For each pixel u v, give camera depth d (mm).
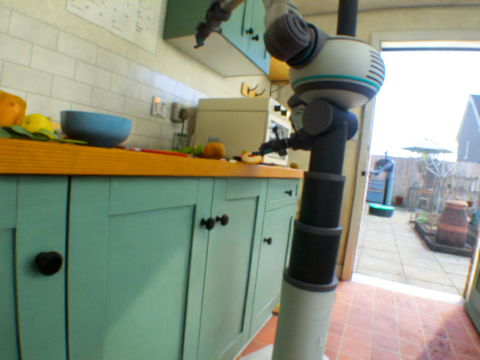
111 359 504
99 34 955
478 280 1762
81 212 413
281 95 2586
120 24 1023
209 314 816
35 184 346
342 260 2352
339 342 1409
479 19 1831
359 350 1346
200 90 1544
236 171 770
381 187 9910
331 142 696
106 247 472
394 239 4136
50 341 382
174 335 683
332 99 677
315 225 706
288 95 2554
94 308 451
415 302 1951
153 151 620
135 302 549
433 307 1878
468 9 1861
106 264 475
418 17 2034
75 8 855
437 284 2350
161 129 1307
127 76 1090
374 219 5943
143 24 1121
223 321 927
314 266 700
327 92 660
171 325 667
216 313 873
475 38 1819
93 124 428
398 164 9712
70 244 402
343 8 682
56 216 377
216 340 898
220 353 939
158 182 558
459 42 1923
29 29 740
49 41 800
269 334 1439
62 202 383
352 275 2371
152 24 1164
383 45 2223
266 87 2346
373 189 10128
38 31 764
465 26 1880
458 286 2319
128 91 1106
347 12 677
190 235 694
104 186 445
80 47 895
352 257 2271
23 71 749
